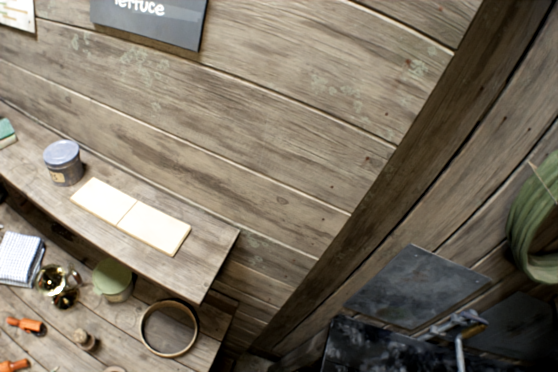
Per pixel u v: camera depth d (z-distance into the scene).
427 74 0.294
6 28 0.416
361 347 0.777
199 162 0.492
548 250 0.474
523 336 0.685
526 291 0.569
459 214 0.501
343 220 0.477
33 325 0.531
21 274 0.588
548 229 0.448
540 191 0.331
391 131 0.354
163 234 0.488
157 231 0.488
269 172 0.459
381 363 0.749
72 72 0.446
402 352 0.793
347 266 0.694
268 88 0.371
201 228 0.539
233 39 0.336
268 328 1.107
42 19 0.385
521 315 0.621
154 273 0.437
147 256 0.455
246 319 0.880
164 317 0.743
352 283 0.735
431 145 0.438
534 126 0.351
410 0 0.251
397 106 0.331
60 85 0.481
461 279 0.597
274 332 1.118
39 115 0.567
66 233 0.800
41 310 0.598
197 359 0.686
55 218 0.439
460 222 0.512
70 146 0.484
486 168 0.426
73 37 0.394
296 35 0.313
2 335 0.488
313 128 0.387
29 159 0.496
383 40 0.287
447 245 0.557
